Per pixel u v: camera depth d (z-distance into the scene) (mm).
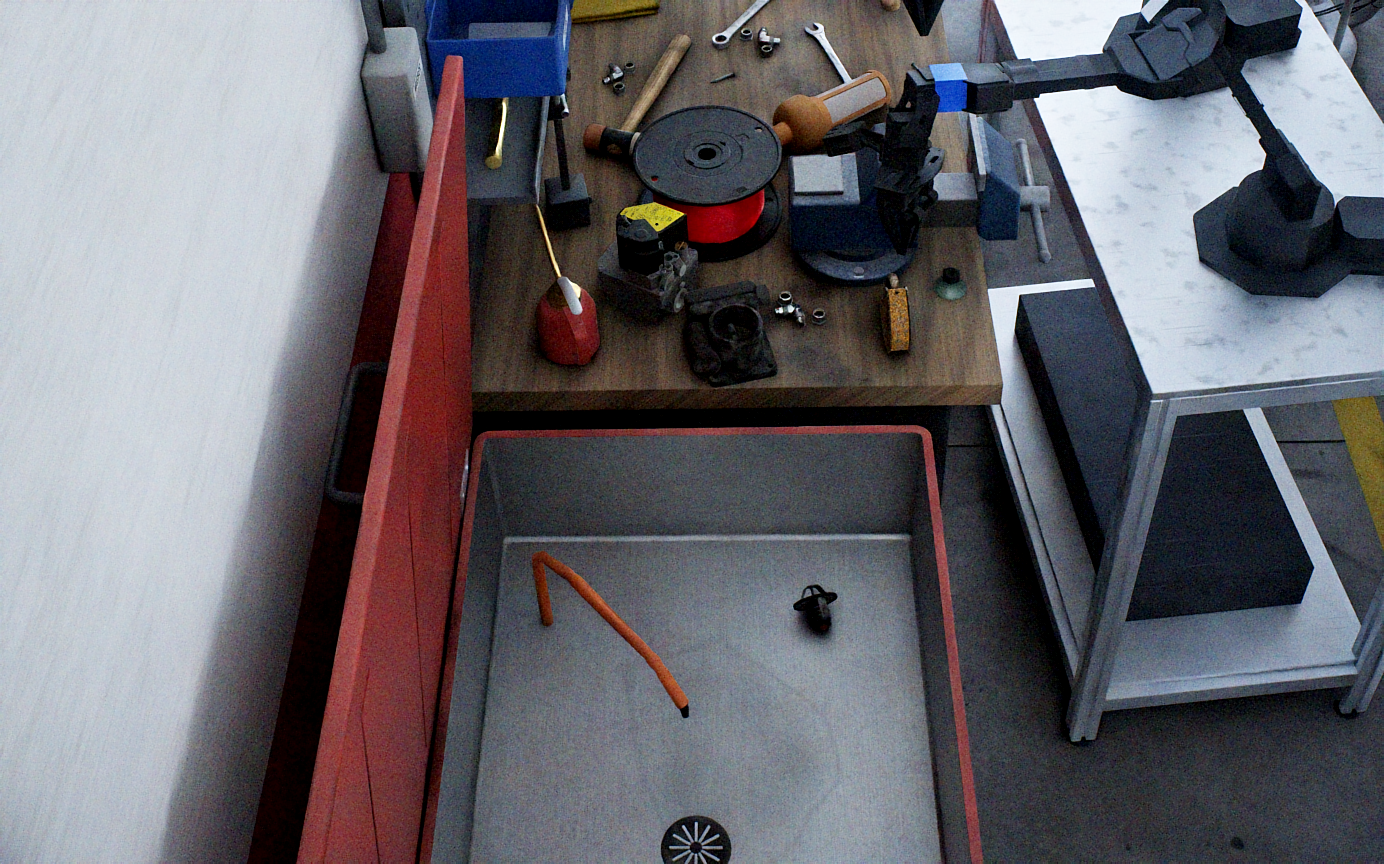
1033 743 2719
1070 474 2862
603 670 2056
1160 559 2660
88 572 989
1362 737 2688
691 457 2077
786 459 2072
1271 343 2147
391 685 1385
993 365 2121
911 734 1967
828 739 1969
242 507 1291
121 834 1032
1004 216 2176
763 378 2131
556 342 2143
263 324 1358
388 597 1330
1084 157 2425
